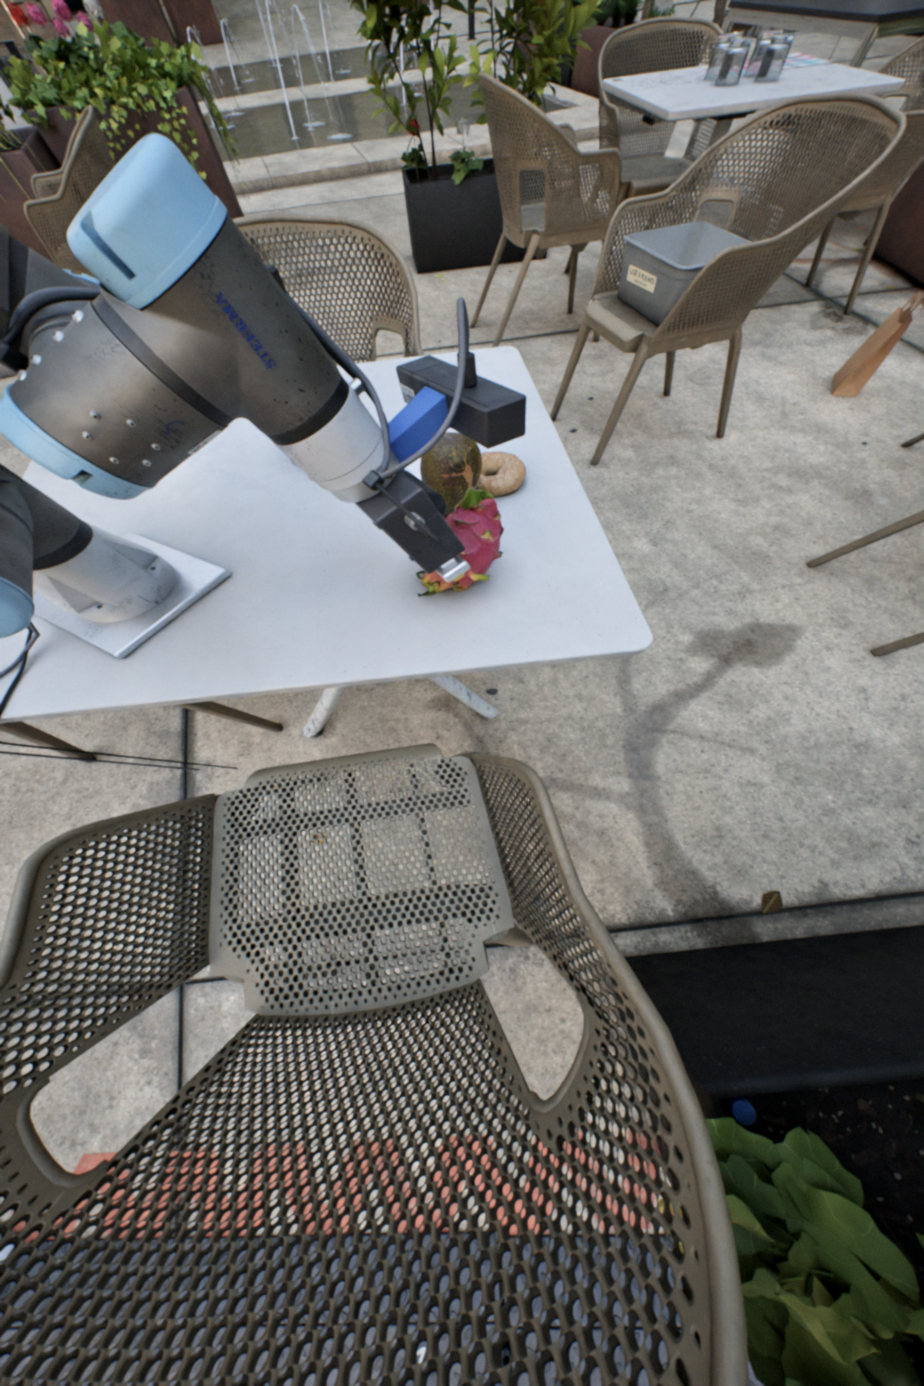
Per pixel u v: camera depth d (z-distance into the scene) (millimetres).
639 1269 213
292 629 405
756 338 1925
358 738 1105
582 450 1617
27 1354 233
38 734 888
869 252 1749
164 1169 322
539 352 1988
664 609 1239
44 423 177
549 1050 781
